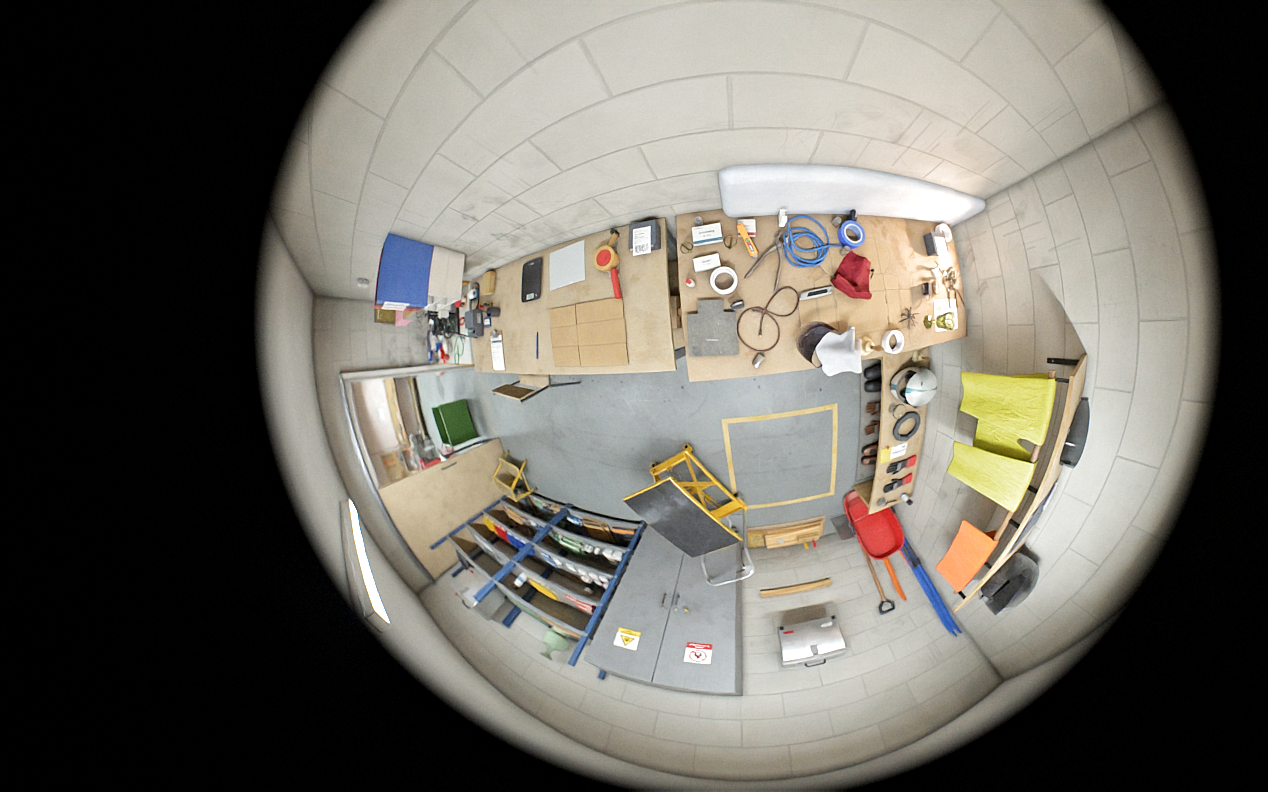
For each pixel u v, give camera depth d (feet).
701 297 3.352
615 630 1.323
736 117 1.594
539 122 0.995
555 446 6.158
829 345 3.180
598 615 1.615
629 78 0.961
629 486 6.123
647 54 0.791
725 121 1.635
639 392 6.234
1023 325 1.950
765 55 0.923
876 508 4.635
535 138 1.137
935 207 2.802
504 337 3.337
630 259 3.373
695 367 3.320
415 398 5.800
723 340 3.270
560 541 4.186
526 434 6.163
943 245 3.128
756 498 6.114
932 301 3.345
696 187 2.717
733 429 6.198
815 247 3.363
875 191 2.606
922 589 1.965
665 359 3.324
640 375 6.250
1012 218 1.837
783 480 6.136
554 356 3.302
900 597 2.092
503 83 0.438
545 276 3.372
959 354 3.701
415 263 1.090
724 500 6.113
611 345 3.307
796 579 4.170
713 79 1.138
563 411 6.206
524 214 2.166
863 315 3.329
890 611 1.761
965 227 3.086
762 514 6.088
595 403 6.220
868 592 2.799
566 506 5.803
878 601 2.306
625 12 0.398
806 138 1.893
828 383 6.234
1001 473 1.401
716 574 3.804
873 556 3.838
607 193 2.421
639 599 2.549
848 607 2.490
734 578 3.643
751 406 6.219
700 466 5.682
